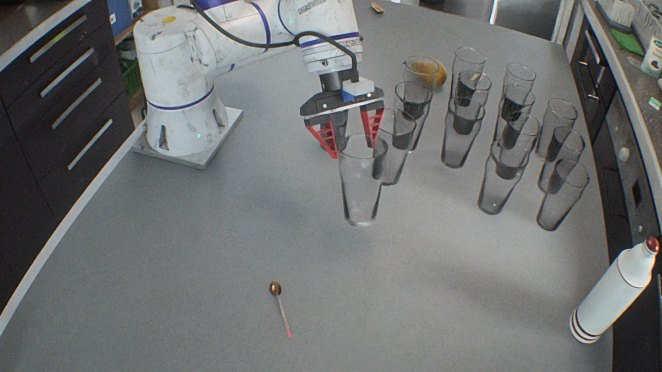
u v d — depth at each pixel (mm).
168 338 705
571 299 770
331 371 682
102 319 716
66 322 700
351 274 815
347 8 709
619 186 1054
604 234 884
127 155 1014
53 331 683
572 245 864
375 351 709
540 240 875
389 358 700
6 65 1083
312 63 733
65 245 822
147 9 2232
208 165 998
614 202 1068
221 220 892
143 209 902
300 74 1262
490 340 719
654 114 943
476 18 2266
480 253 852
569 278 805
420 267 829
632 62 1144
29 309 706
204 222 886
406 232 886
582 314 689
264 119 1116
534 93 1262
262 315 750
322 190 957
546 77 1338
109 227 863
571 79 1348
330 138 778
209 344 705
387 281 806
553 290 787
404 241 870
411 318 753
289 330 730
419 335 730
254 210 913
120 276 784
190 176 973
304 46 731
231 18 736
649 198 851
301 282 800
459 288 796
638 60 1164
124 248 830
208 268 811
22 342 653
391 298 781
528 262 836
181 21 852
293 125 1103
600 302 638
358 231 885
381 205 933
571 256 844
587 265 826
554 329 726
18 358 627
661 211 728
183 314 741
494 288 795
